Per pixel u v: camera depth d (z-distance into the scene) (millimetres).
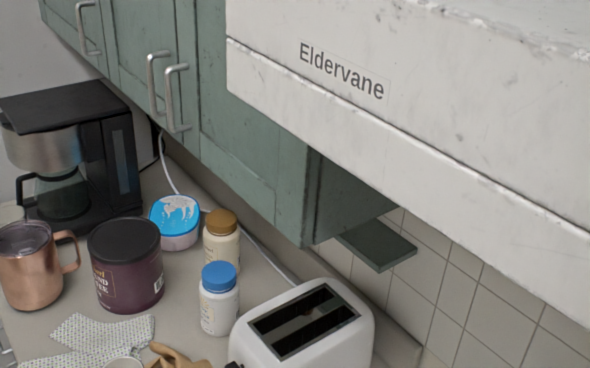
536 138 258
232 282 1120
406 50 307
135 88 985
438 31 286
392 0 305
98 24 1049
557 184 256
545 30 252
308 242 682
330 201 668
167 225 1383
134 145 1396
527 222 275
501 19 264
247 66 449
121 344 1135
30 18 1417
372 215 738
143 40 902
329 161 632
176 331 1187
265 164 695
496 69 265
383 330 1115
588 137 238
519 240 282
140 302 1210
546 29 253
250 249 1428
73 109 1310
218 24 690
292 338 961
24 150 1264
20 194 1373
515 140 268
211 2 689
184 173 1724
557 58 239
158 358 1123
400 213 1002
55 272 1208
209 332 1172
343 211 694
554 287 273
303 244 678
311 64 379
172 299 1266
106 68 1085
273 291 1303
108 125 1326
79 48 1196
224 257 1273
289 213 674
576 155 245
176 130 820
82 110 1308
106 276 1162
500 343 896
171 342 1161
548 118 251
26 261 1134
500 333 890
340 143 379
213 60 728
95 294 1268
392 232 1023
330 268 1232
